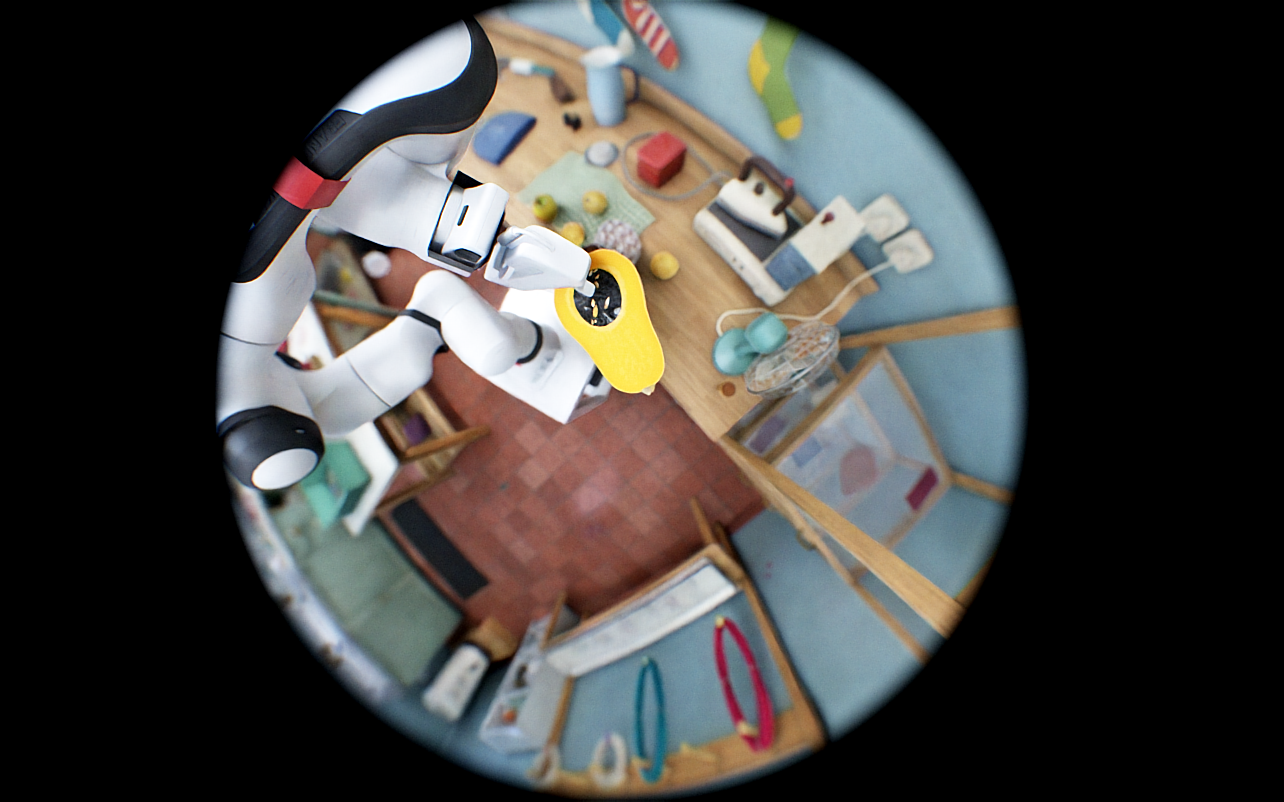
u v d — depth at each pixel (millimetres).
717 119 499
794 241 389
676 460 1560
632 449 1582
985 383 362
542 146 615
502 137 590
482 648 1684
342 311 1121
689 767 470
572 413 783
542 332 634
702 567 1003
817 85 274
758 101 385
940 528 558
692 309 617
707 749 502
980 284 275
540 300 725
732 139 508
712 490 1552
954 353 410
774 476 497
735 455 832
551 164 619
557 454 1637
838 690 445
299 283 127
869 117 255
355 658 1109
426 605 1642
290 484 175
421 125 100
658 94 525
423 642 1394
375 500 891
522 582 1768
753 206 454
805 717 412
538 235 189
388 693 1007
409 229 168
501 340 368
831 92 267
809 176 450
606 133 594
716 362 603
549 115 603
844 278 564
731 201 474
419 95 84
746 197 450
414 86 80
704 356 624
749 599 924
